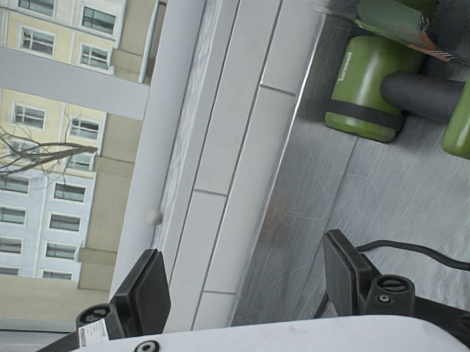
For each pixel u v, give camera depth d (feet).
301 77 1.331
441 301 0.920
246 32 1.244
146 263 0.428
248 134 1.366
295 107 1.331
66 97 1.726
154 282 0.431
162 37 1.746
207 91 1.276
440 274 0.938
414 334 0.225
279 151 1.402
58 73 1.685
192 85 1.562
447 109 0.802
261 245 1.478
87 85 1.732
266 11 1.238
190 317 1.571
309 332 0.238
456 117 0.675
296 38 1.294
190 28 1.764
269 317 1.613
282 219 1.463
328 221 1.520
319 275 1.505
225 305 1.596
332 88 1.334
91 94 1.749
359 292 0.351
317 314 1.429
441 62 1.077
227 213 1.452
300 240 1.519
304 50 1.315
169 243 1.430
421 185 1.060
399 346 0.213
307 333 0.237
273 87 1.333
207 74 1.257
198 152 1.339
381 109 1.071
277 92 1.341
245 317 1.579
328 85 1.326
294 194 1.439
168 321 1.549
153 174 1.954
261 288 1.549
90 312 0.351
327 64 1.299
